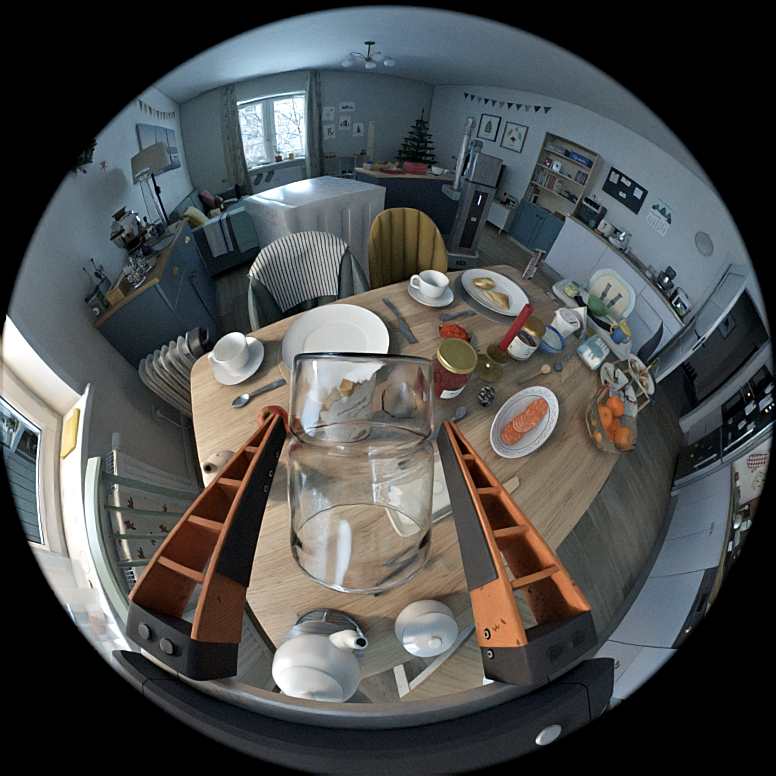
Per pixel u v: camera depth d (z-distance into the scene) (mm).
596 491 415
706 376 1675
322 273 809
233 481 58
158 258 635
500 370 557
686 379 2011
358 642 164
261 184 2623
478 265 2232
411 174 1434
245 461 71
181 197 1541
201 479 1005
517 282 806
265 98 1300
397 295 674
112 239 401
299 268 760
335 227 1022
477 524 56
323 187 978
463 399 515
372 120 2367
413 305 656
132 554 297
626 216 1264
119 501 356
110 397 525
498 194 2724
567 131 1068
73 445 260
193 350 725
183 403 885
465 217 1523
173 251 740
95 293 375
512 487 417
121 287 469
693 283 807
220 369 489
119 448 457
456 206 1875
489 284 713
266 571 311
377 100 1977
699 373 1868
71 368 299
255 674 389
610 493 1104
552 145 1324
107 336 528
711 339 1358
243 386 487
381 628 279
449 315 643
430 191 1628
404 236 1019
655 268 1263
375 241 890
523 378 561
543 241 2358
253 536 56
